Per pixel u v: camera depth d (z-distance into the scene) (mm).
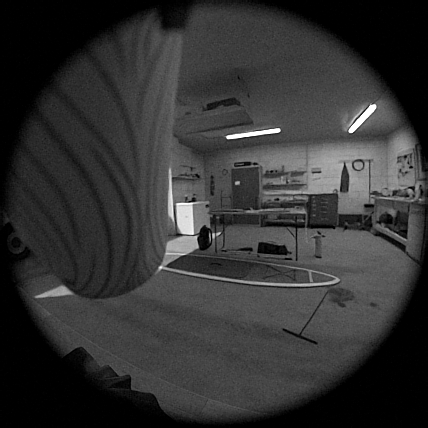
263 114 3376
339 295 1820
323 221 4896
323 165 5151
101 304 1830
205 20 1290
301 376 983
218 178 6448
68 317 1567
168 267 2758
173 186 4983
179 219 4907
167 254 3355
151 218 64
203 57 1780
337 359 1058
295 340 1294
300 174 5424
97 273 60
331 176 5097
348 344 1168
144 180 52
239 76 2044
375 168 4620
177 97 2623
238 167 5675
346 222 4519
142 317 1642
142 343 1321
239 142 5397
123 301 1903
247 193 5655
